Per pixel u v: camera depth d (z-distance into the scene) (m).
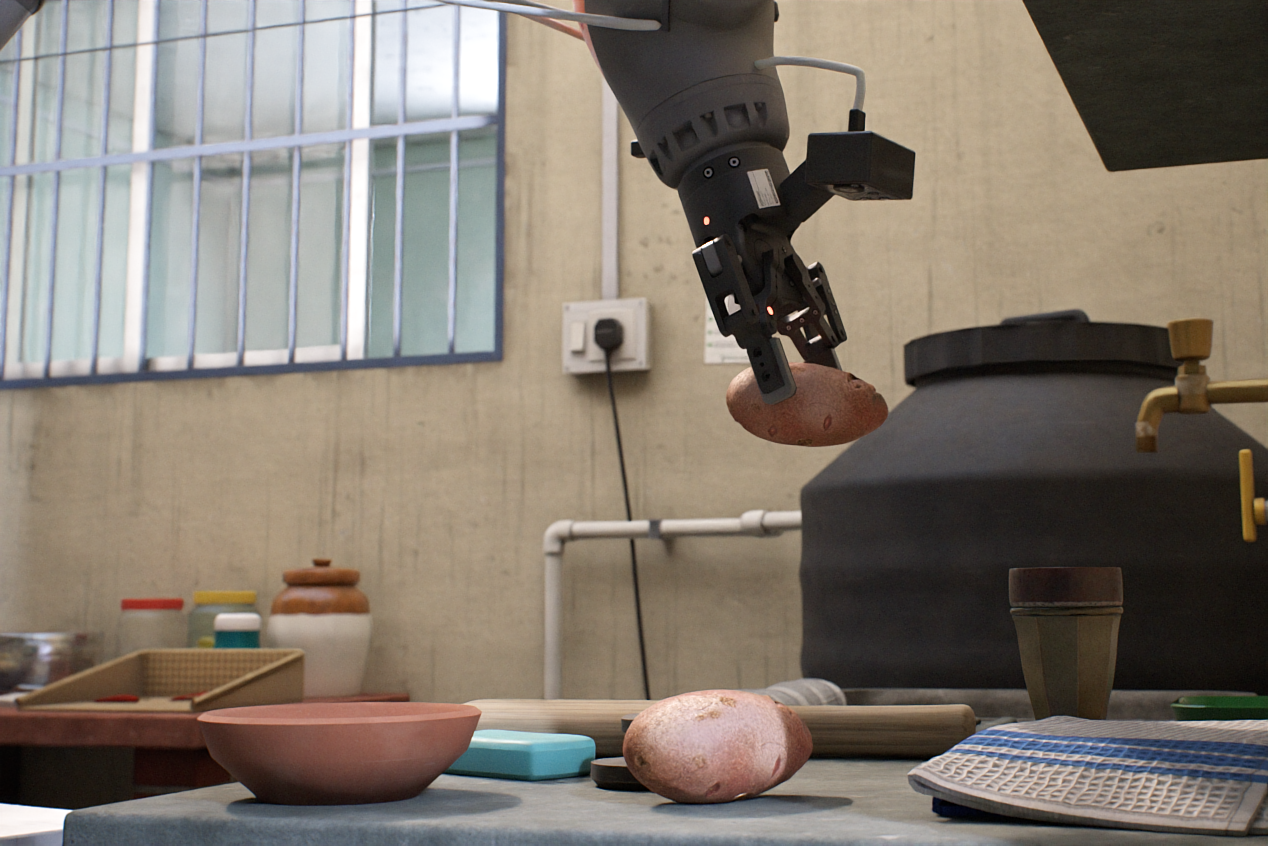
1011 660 1.931
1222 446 2.039
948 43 2.775
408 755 0.822
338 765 0.809
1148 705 1.776
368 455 3.007
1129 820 0.714
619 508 2.845
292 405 3.068
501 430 2.931
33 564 3.198
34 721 2.436
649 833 0.726
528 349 2.936
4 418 3.263
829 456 2.744
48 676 2.922
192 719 2.355
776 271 1.108
